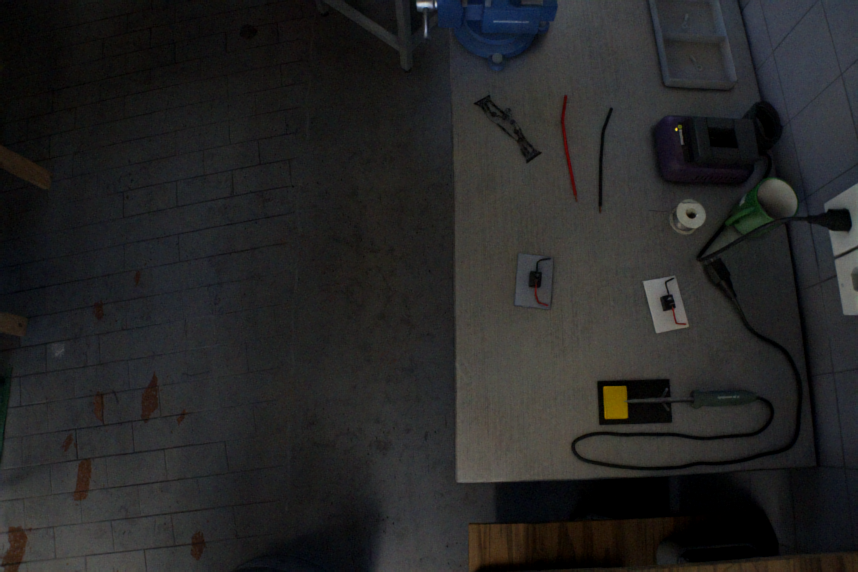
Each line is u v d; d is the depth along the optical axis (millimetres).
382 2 2118
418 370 1783
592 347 933
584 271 963
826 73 863
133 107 2024
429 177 1937
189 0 2141
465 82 1053
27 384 1778
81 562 1641
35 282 1863
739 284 956
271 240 1889
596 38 1077
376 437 1735
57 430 1741
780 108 1001
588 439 897
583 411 908
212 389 1773
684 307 947
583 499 1683
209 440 1734
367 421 1747
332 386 1773
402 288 1846
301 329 1817
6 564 1639
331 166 1951
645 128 1028
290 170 1949
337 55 2060
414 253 1873
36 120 2020
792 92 960
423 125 1985
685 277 959
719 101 1043
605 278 960
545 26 1069
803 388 910
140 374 1785
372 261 1868
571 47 1072
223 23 2108
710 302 948
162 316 1831
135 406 1760
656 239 976
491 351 933
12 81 2067
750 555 1003
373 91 2020
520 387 918
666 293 949
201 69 2057
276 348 1803
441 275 1855
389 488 1698
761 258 967
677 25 1081
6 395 1763
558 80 1053
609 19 1089
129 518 1676
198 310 1835
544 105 1040
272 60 2060
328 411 1755
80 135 2000
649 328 939
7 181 1960
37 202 1937
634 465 886
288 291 1847
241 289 1850
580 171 1008
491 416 908
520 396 915
